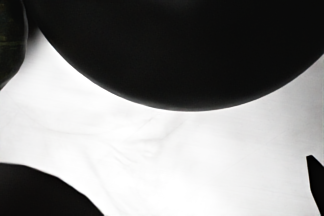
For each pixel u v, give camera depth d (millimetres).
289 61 308
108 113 385
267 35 297
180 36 294
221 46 298
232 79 308
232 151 383
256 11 290
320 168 174
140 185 391
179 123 383
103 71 316
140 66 307
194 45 297
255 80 311
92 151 390
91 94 384
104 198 395
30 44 382
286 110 376
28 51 383
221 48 298
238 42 297
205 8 281
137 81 313
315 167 175
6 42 331
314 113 375
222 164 385
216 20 288
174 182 389
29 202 51
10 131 392
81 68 323
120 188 393
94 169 392
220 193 388
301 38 303
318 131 377
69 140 390
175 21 287
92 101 385
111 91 328
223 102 320
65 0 304
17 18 335
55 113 388
